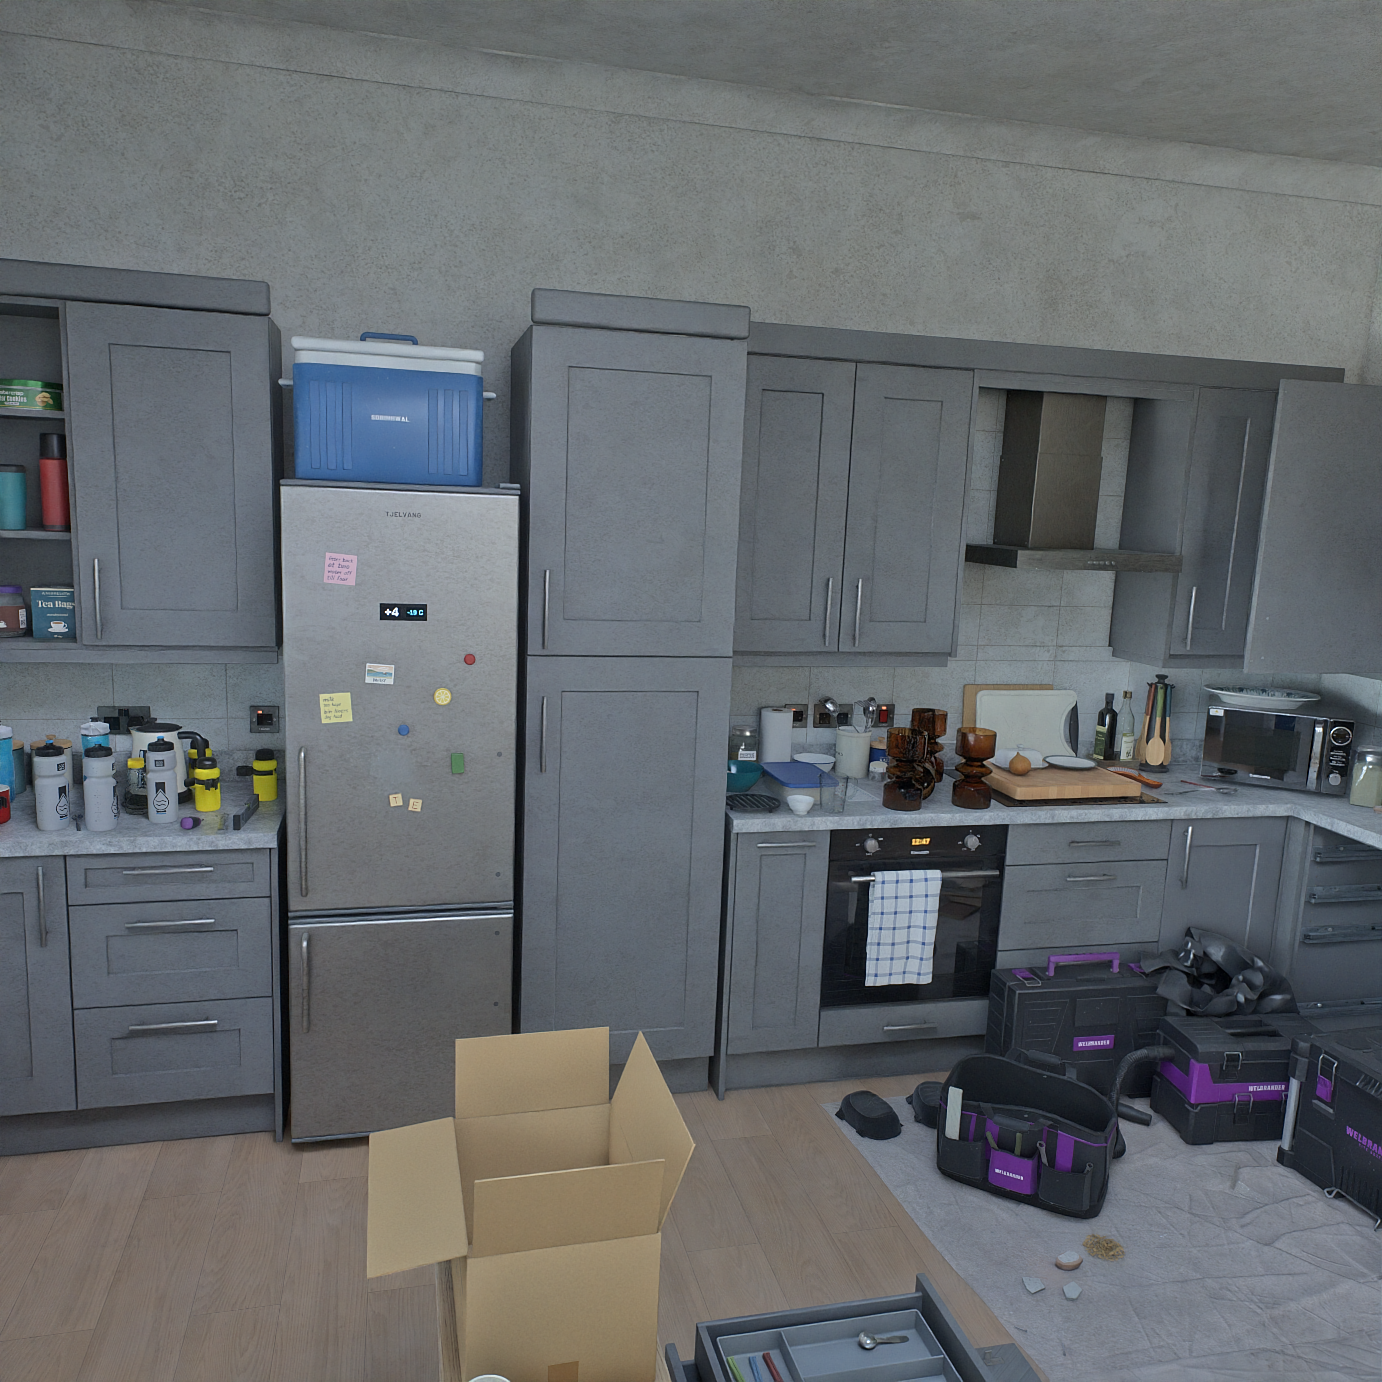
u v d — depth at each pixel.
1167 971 3.671
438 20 3.177
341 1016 3.149
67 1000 3.068
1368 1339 2.669
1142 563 3.735
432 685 3.052
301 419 3.010
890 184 3.824
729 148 3.677
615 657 3.268
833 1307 2.402
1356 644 3.797
